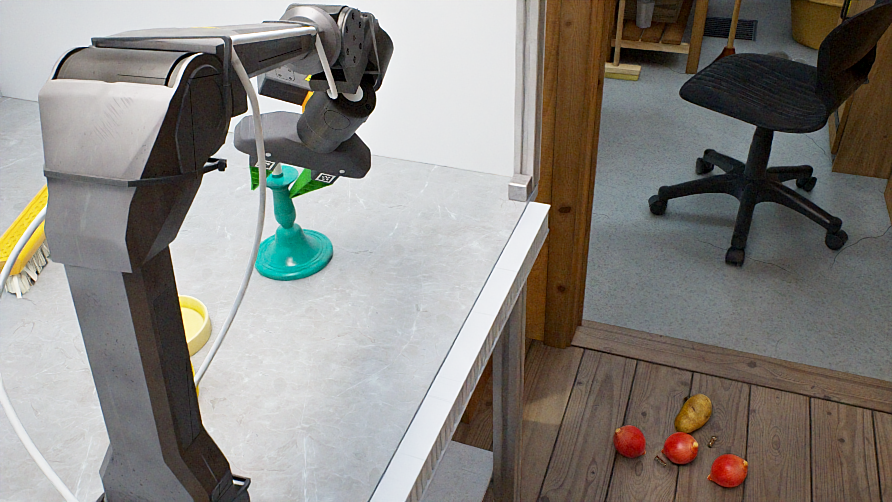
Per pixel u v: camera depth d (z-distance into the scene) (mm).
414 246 972
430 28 1011
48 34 1276
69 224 395
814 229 2418
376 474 689
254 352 825
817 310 2107
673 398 1870
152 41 432
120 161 391
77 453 721
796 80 2302
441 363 802
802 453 1720
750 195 2337
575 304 1977
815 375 1903
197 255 975
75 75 408
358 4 1029
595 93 1658
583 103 1596
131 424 451
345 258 957
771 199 2382
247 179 1126
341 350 822
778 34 3763
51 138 401
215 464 487
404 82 1074
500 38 983
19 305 907
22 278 921
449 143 1107
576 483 1681
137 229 396
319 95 716
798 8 3554
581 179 1720
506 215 1021
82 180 389
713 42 3709
